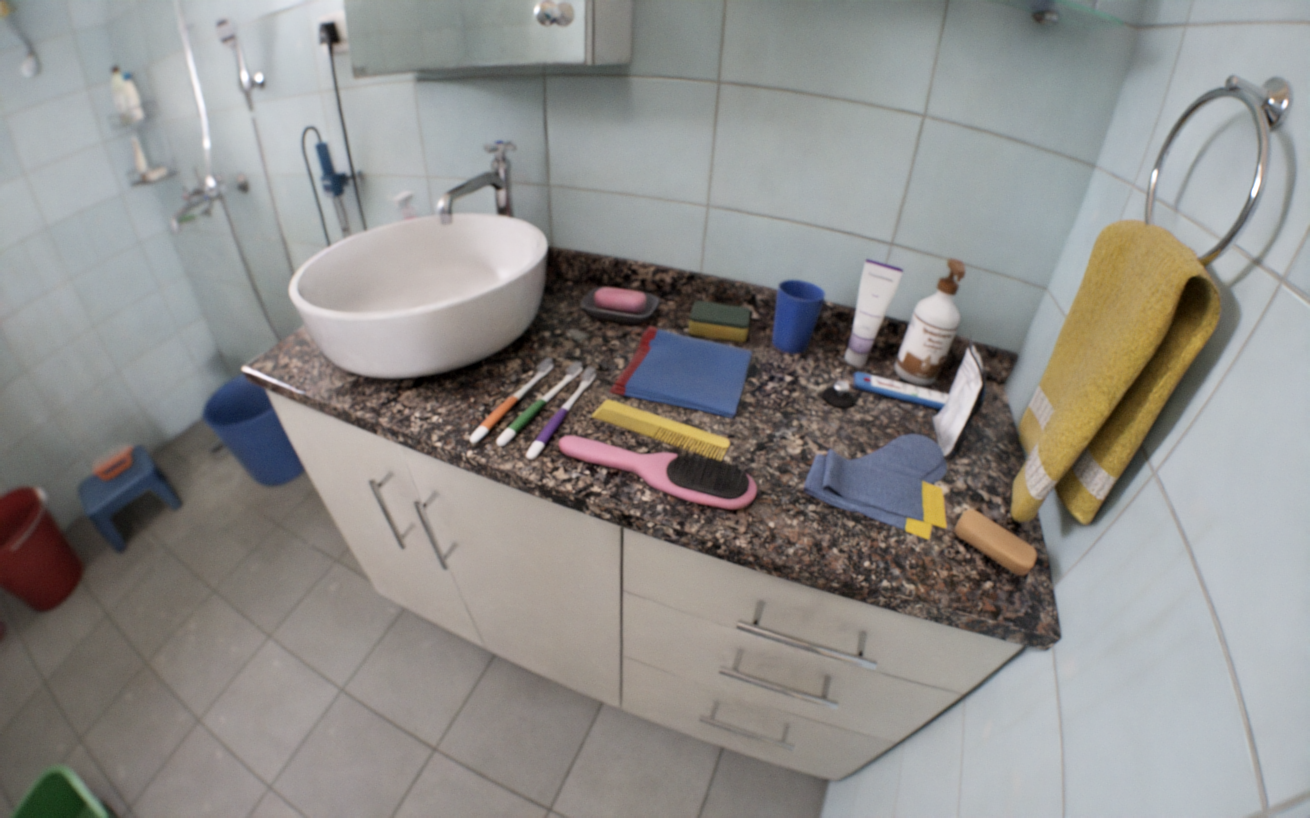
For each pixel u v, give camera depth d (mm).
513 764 997
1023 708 433
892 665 571
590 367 744
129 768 805
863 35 557
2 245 917
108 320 1351
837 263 774
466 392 689
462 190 754
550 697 1128
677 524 529
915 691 590
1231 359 267
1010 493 570
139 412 1554
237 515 1466
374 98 878
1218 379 280
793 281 778
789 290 786
